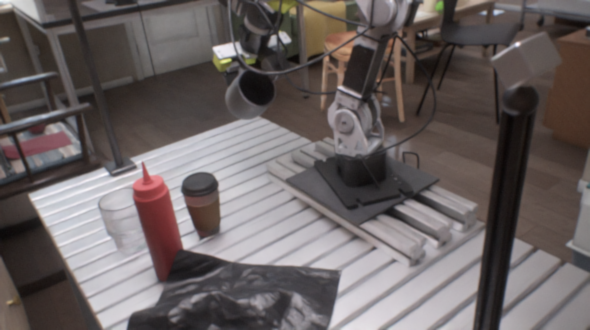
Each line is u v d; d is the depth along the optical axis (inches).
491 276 18.57
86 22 96.02
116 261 32.77
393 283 28.71
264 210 36.71
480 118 113.99
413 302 27.26
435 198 33.36
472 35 112.47
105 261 32.88
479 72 141.84
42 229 88.01
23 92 144.11
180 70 169.38
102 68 154.59
